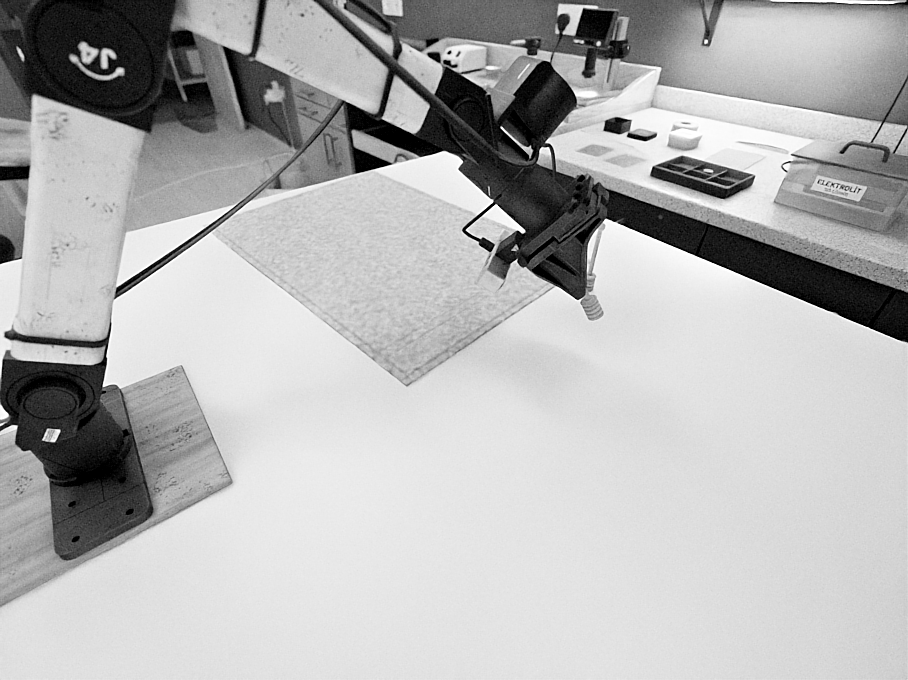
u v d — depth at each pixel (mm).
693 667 327
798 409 510
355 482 446
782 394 528
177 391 531
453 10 1921
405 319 642
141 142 307
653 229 975
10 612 362
